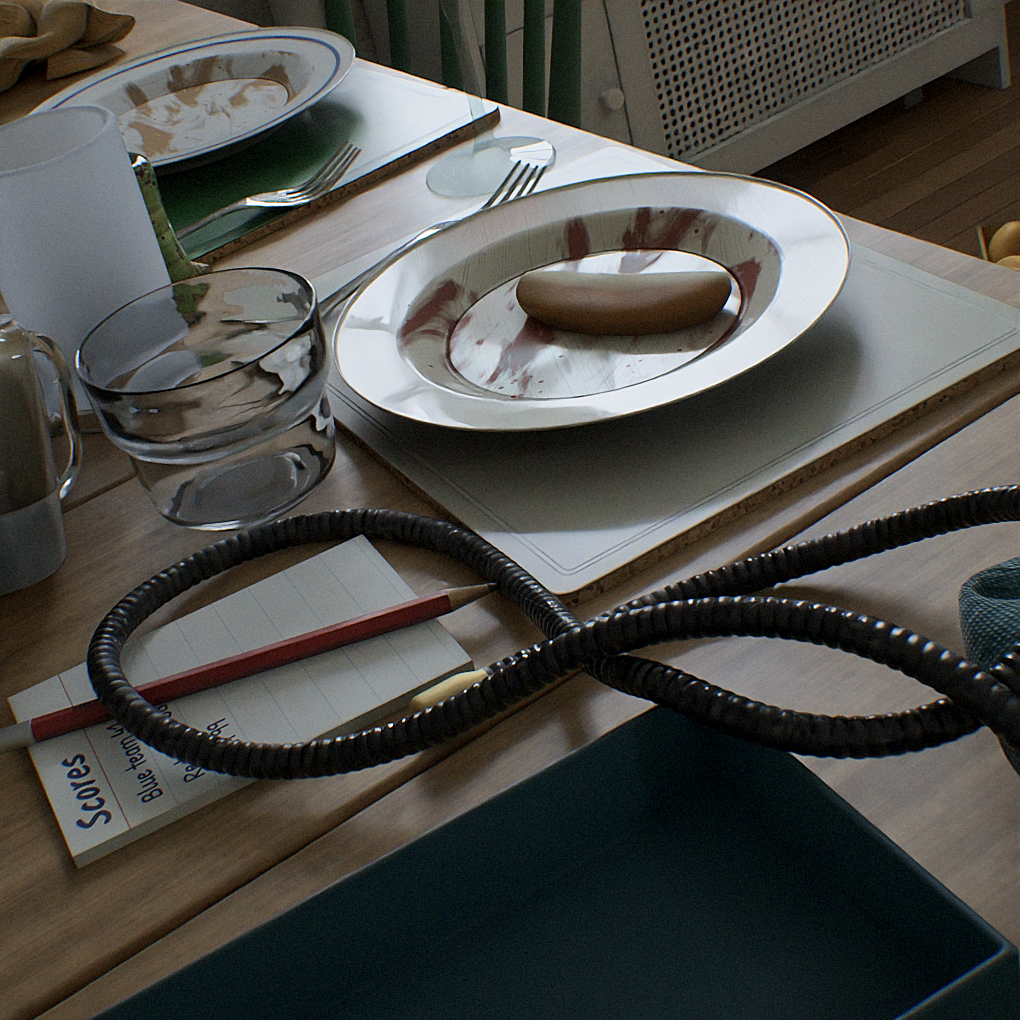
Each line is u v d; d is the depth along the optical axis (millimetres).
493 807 446
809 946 427
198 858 505
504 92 1484
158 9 1289
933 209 2400
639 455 623
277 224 885
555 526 597
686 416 638
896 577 544
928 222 2375
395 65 1577
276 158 954
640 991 427
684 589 545
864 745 425
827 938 428
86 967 479
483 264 751
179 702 562
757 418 626
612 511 597
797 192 725
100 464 718
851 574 550
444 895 449
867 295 684
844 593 542
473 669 549
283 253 859
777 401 633
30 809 541
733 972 425
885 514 572
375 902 439
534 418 622
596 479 616
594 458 628
